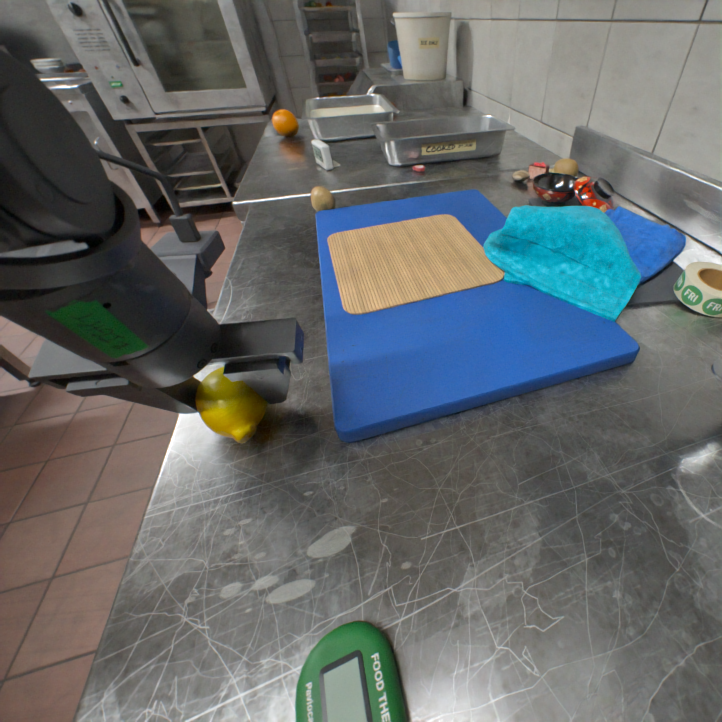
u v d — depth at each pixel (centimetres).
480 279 42.6
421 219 55.4
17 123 10.4
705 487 25.7
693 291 39.6
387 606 20.8
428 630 20.0
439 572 22.1
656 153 59.6
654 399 31.6
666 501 25.0
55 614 89.3
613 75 65.3
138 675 18.8
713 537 23.3
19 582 94.6
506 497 25.4
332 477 26.7
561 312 38.1
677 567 22.0
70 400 139.8
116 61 190.0
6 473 117.6
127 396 24.5
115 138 219.1
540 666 18.8
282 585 21.7
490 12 106.2
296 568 22.3
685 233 54.8
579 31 71.6
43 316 13.7
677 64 53.1
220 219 264.5
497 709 17.7
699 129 51.7
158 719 17.6
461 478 26.5
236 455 28.2
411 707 17.8
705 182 50.0
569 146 82.0
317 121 93.5
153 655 19.4
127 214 14.5
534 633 19.8
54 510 108.5
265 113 227.8
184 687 18.5
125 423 131.7
